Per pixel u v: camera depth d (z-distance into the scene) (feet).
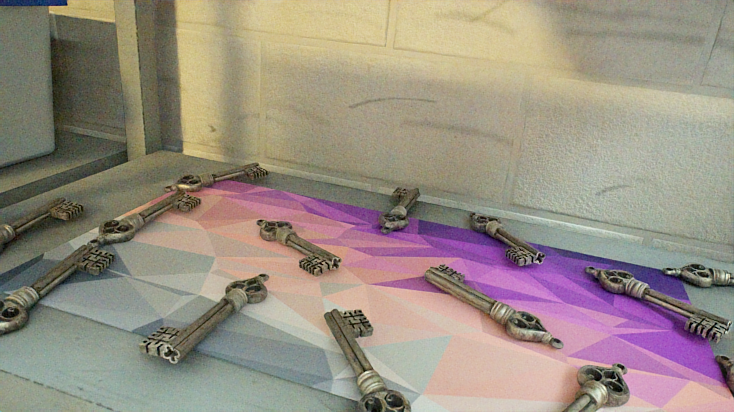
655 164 2.323
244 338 1.479
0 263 1.739
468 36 2.385
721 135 2.207
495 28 2.339
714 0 2.062
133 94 2.758
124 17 2.620
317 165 2.841
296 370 1.376
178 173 2.639
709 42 2.117
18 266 1.718
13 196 2.306
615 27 2.196
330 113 2.718
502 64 2.386
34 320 1.484
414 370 1.416
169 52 2.890
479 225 2.253
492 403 1.326
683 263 2.185
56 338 1.422
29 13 3.092
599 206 2.457
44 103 3.286
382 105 2.618
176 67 2.908
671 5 2.110
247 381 1.334
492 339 1.574
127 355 1.384
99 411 1.229
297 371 1.373
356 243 2.080
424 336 1.559
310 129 2.783
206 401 1.260
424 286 1.822
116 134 3.200
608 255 2.194
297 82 2.717
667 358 1.562
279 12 2.622
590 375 1.383
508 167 2.533
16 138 2.921
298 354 1.435
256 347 1.447
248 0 2.651
